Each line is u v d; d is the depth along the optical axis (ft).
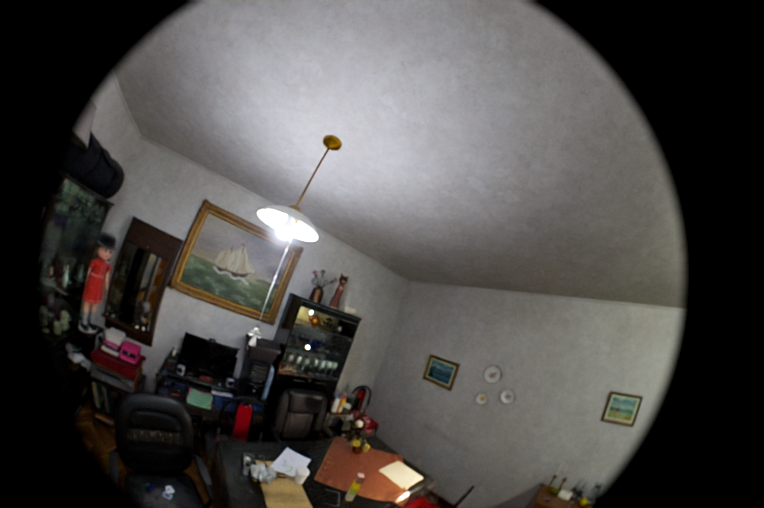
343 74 1.858
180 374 4.449
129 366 3.195
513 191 2.737
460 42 1.070
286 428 5.429
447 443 6.301
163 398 2.430
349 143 3.153
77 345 2.425
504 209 3.247
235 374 6.333
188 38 1.053
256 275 6.719
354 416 5.332
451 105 1.869
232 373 5.754
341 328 7.849
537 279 5.140
